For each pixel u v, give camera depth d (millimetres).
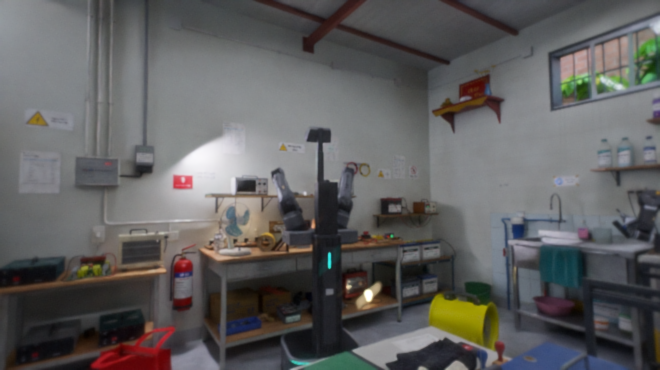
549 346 758
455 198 4159
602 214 2905
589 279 1157
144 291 2638
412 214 3940
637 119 2732
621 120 2815
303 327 2637
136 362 1929
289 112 3405
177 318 2754
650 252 2313
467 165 4026
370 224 3906
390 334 2908
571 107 3120
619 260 2367
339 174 3703
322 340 1965
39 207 2331
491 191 3759
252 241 3057
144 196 2669
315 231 2068
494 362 835
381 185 4030
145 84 2687
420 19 3295
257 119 3215
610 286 1109
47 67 2395
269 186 3246
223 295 2317
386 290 3814
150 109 2725
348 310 2944
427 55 4045
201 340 2823
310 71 3567
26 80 2332
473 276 3927
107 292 2511
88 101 2485
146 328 2451
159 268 2403
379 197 4003
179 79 2855
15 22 2321
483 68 3859
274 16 3220
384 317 3331
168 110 2796
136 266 2344
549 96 3284
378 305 3080
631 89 2783
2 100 2263
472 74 4001
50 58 2406
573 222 3082
